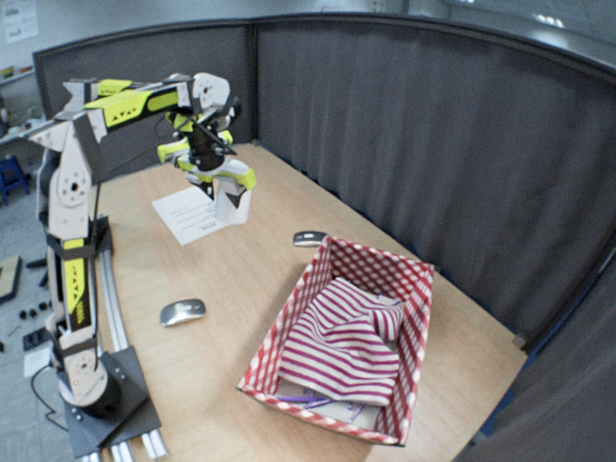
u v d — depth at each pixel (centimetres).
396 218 87.9
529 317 57.0
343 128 94.2
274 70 111.4
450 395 49.2
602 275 38.0
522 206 52.6
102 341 52.7
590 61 28.2
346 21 70.1
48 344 117.7
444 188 68.3
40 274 156.3
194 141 46.6
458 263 73.4
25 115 233.0
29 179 271.6
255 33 109.8
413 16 52.3
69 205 26.7
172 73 103.4
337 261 70.3
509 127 50.4
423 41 57.6
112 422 36.2
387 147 80.7
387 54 67.7
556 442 17.7
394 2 451.5
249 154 132.1
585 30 291.9
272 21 93.7
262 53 115.9
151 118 110.2
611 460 9.3
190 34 98.0
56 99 79.4
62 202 26.1
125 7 242.6
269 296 68.5
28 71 197.8
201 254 78.2
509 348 57.4
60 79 76.4
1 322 118.8
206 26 99.9
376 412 47.0
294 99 110.2
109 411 37.6
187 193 102.5
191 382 49.8
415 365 43.9
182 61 102.6
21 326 121.2
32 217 208.4
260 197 102.6
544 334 50.3
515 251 57.6
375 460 39.9
